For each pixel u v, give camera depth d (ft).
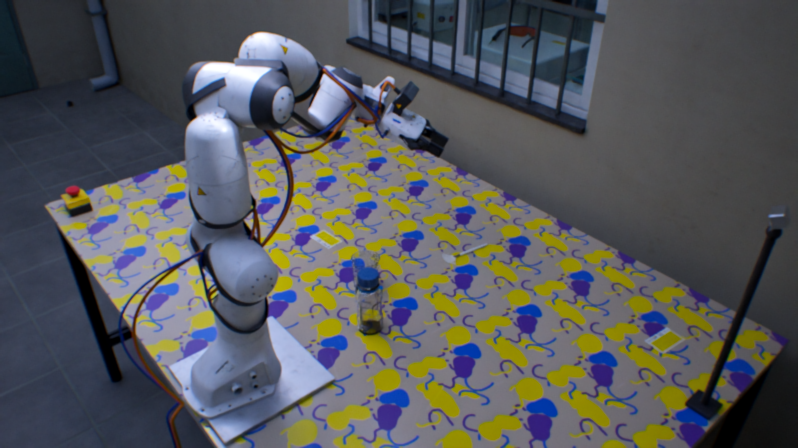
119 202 6.904
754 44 4.933
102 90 16.905
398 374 4.848
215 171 3.648
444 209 6.877
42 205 11.952
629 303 5.592
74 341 8.906
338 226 6.565
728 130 5.338
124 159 13.574
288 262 6.030
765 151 5.170
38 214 11.684
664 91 5.644
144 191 7.110
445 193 7.166
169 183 7.270
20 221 11.477
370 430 4.403
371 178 7.434
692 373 4.893
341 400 4.625
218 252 3.986
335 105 4.858
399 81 8.368
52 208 6.781
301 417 4.489
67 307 9.512
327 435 4.362
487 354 5.041
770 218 3.669
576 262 6.096
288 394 4.613
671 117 5.685
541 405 4.611
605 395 4.697
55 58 16.931
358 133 8.469
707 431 4.462
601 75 6.066
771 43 4.838
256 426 4.394
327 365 4.916
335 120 4.863
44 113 15.586
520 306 5.539
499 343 5.148
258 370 4.516
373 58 8.603
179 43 13.343
